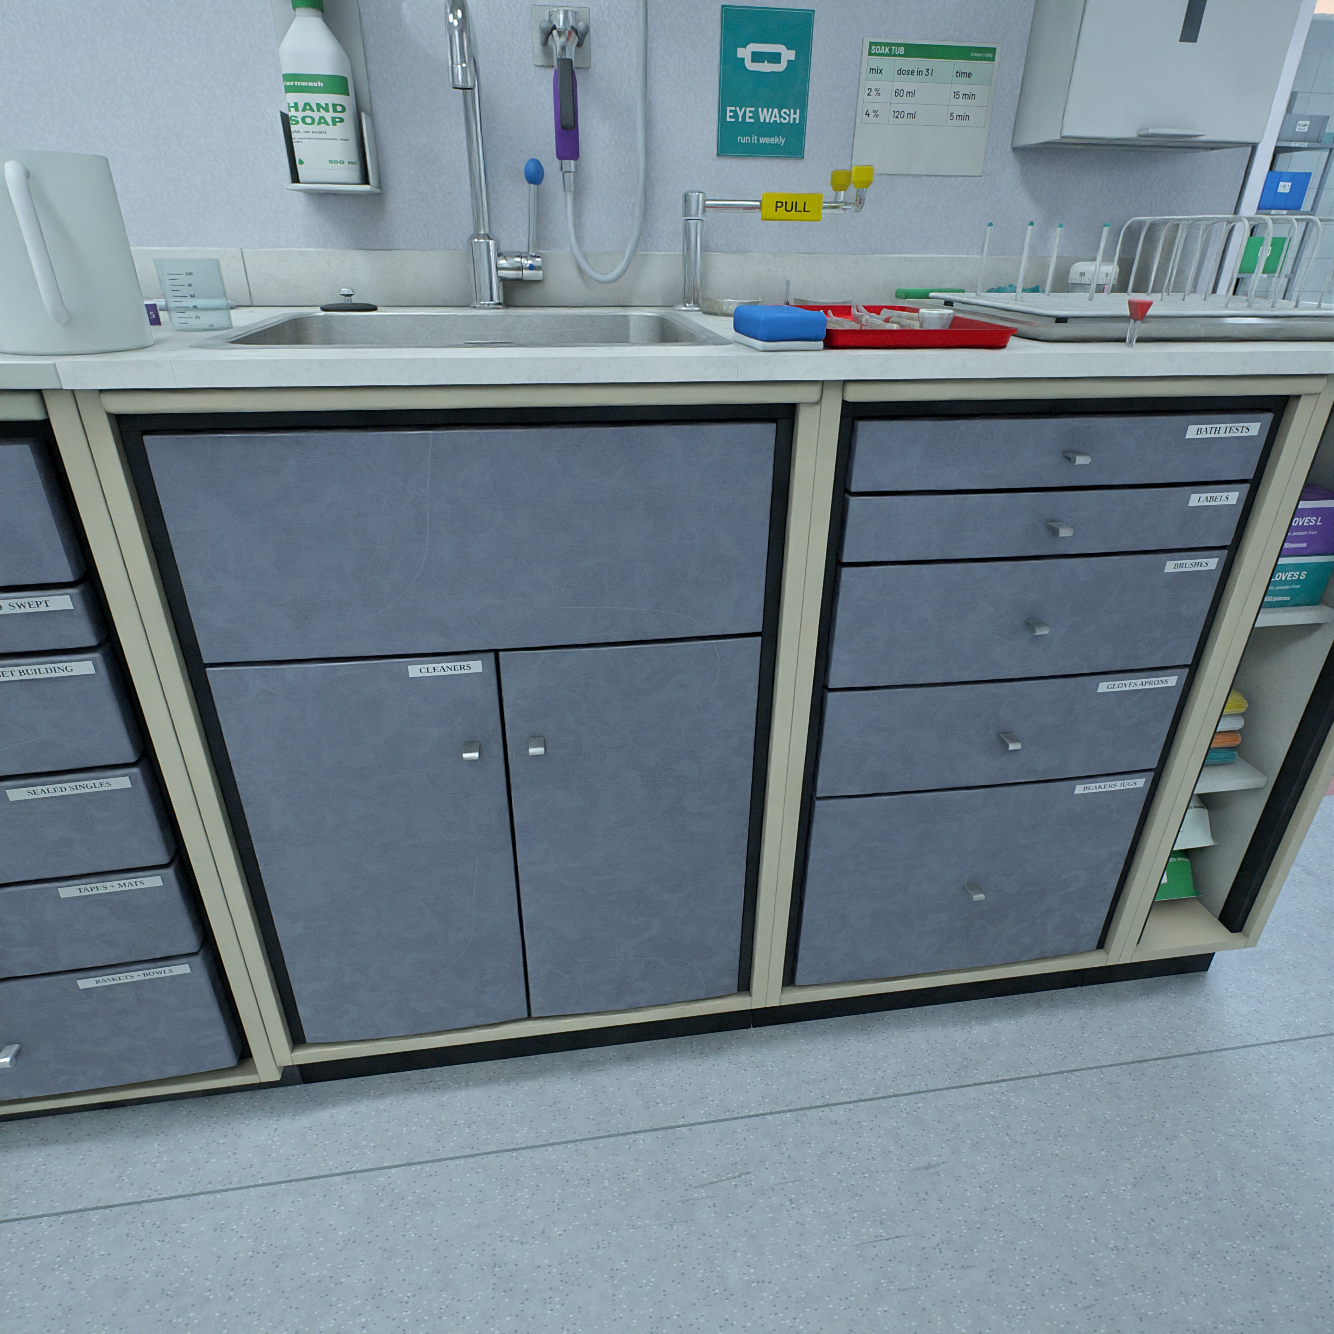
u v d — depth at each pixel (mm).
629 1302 868
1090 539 839
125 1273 887
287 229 1057
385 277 1084
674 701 851
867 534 803
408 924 928
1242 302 974
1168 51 1008
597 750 863
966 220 1177
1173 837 1055
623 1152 1010
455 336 1023
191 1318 851
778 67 1057
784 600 819
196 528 705
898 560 820
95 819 803
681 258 1128
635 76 1041
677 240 1131
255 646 759
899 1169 996
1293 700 1060
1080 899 1084
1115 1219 948
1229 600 904
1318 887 1440
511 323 1027
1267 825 1109
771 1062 1123
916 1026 1177
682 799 909
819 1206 957
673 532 770
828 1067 1117
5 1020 889
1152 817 1041
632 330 1051
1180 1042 1158
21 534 678
